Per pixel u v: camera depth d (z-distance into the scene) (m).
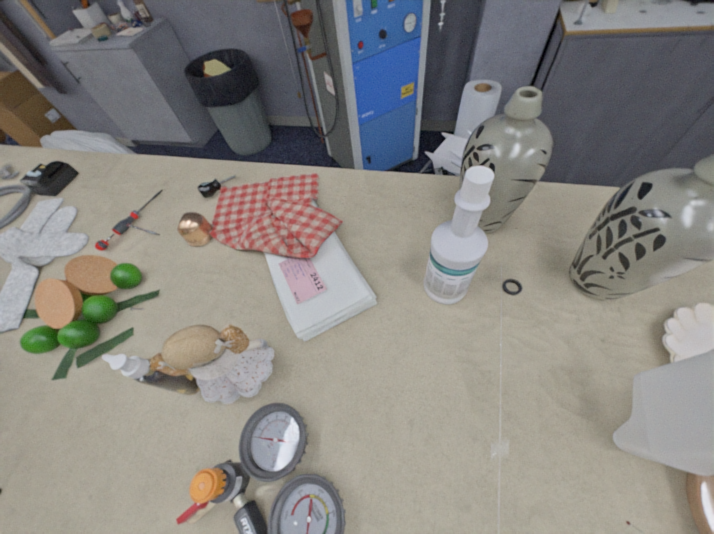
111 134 2.526
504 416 0.428
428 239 0.617
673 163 1.410
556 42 1.207
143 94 2.053
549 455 0.397
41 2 1.859
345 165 1.922
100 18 1.965
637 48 1.118
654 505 0.358
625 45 1.120
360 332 0.524
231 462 0.402
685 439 0.283
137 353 0.553
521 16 1.244
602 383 0.436
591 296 0.492
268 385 0.492
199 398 0.494
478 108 1.414
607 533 0.350
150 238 0.718
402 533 0.372
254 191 0.760
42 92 2.311
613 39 1.115
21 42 1.892
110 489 0.436
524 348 0.476
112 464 0.454
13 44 1.918
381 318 0.533
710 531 0.315
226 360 0.415
